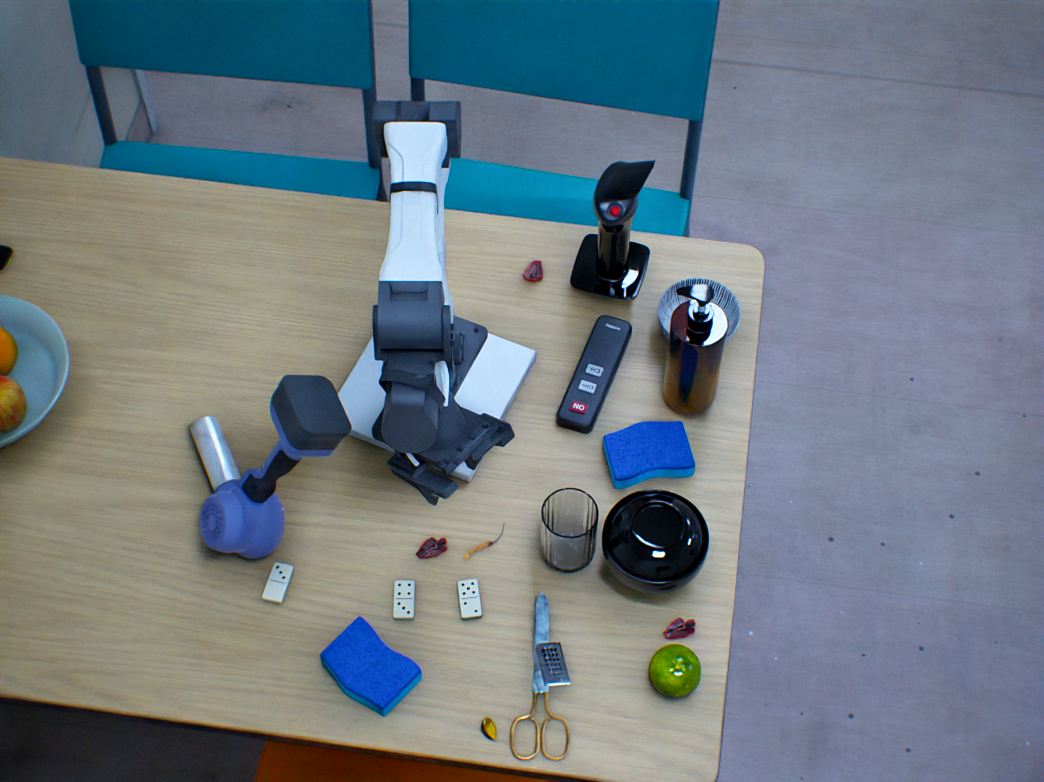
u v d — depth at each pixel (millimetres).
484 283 2211
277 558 1996
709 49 2421
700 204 3225
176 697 1902
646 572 1900
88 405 2108
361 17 2449
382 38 3451
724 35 3460
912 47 3445
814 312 3092
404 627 1949
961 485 2900
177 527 2017
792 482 2901
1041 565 2819
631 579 1906
